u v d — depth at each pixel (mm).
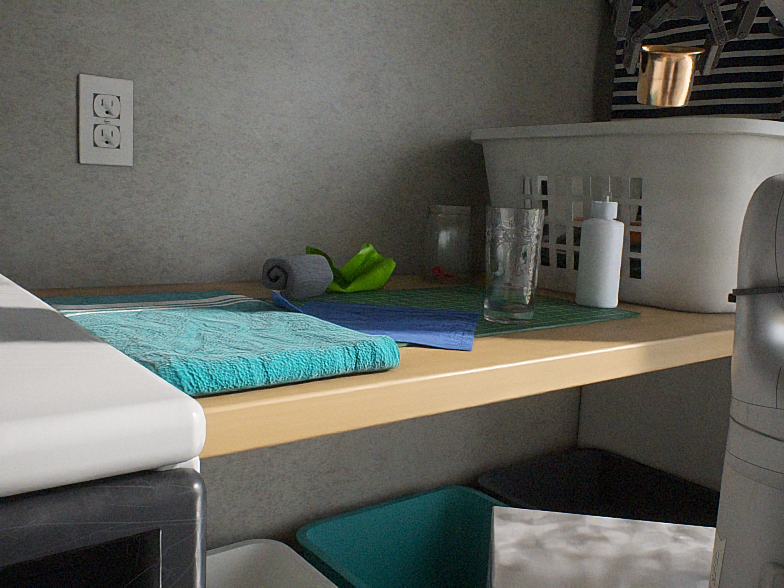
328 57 1145
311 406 515
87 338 313
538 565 607
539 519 695
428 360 634
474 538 1337
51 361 270
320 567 1098
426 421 1384
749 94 1299
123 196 980
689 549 647
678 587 581
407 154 1269
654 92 757
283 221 1136
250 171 1090
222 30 1033
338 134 1176
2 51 868
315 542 1178
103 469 215
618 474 1561
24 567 201
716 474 1414
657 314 972
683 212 971
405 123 1257
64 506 209
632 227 1035
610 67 1580
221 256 1080
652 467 1527
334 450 1258
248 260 1108
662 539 665
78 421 210
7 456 197
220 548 1085
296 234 1154
